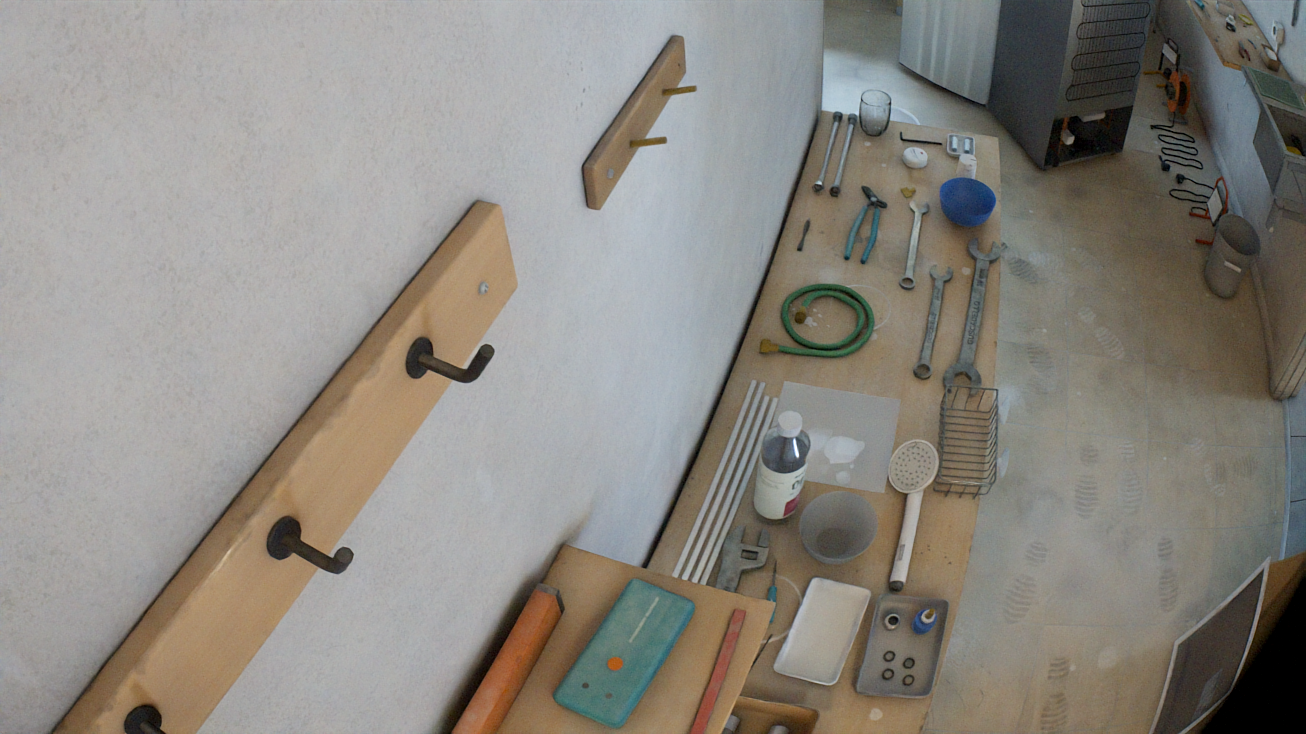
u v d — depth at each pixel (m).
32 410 0.235
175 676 0.277
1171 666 1.032
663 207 0.865
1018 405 1.979
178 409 0.304
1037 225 2.568
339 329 0.399
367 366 0.399
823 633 0.937
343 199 0.388
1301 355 1.403
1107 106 2.612
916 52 3.433
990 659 1.372
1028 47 2.734
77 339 0.254
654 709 0.587
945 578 0.953
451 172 0.474
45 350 0.241
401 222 0.435
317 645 0.406
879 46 3.806
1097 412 1.857
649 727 0.572
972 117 3.189
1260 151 1.588
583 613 0.686
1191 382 1.787
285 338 0.362
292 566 0.352
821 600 0.983
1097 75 2.524
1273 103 1.551
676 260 0.948
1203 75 2.810
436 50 0.440
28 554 0.229
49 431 0.243
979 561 1.618
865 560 1.022
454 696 0.590
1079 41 2.434
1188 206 2.419
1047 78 2.629
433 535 0.517
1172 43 3.347
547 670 0.638
